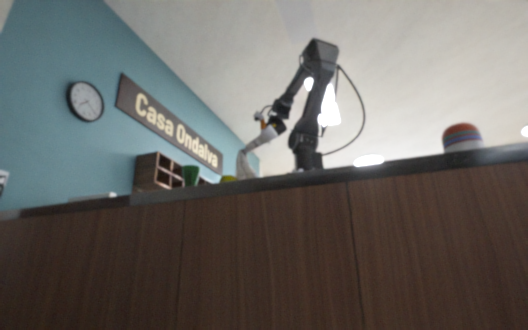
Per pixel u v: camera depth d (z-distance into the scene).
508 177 0.572
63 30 2.096
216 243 0.753
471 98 3.907
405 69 3.360
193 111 3.679
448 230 0.579
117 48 2.580
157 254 0.806
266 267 0.686
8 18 1.753
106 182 2.278
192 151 3.493
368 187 0.662
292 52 3.104
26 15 1.858
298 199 0.712
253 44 2.994
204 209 0.799
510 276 0.522
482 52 3.106
